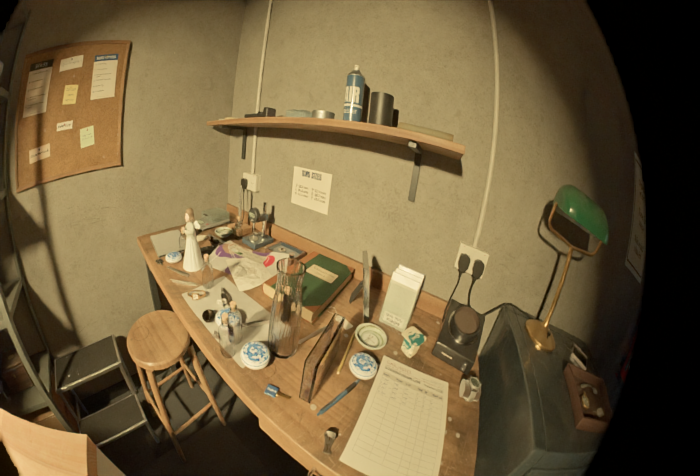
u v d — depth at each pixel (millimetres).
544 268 405
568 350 236
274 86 995
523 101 369
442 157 615
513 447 164
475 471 241
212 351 477
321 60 813
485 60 424
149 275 978
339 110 817
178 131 989
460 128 552
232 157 1294
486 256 539
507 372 335
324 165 911
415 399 404
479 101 484
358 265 871
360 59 712
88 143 590
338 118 828
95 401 721
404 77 630
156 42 704
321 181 931
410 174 699
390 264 806
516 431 183
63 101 408
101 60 502
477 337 464
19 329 289
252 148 1167
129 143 781
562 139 283
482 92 468
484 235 561
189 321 544
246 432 1010
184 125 1007
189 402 1077
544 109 314
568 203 219
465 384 381
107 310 826
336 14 713
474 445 260
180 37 795
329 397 417
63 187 528
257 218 987
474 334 451
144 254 815
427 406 382
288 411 378
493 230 536
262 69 1006
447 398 391
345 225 902
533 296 441
